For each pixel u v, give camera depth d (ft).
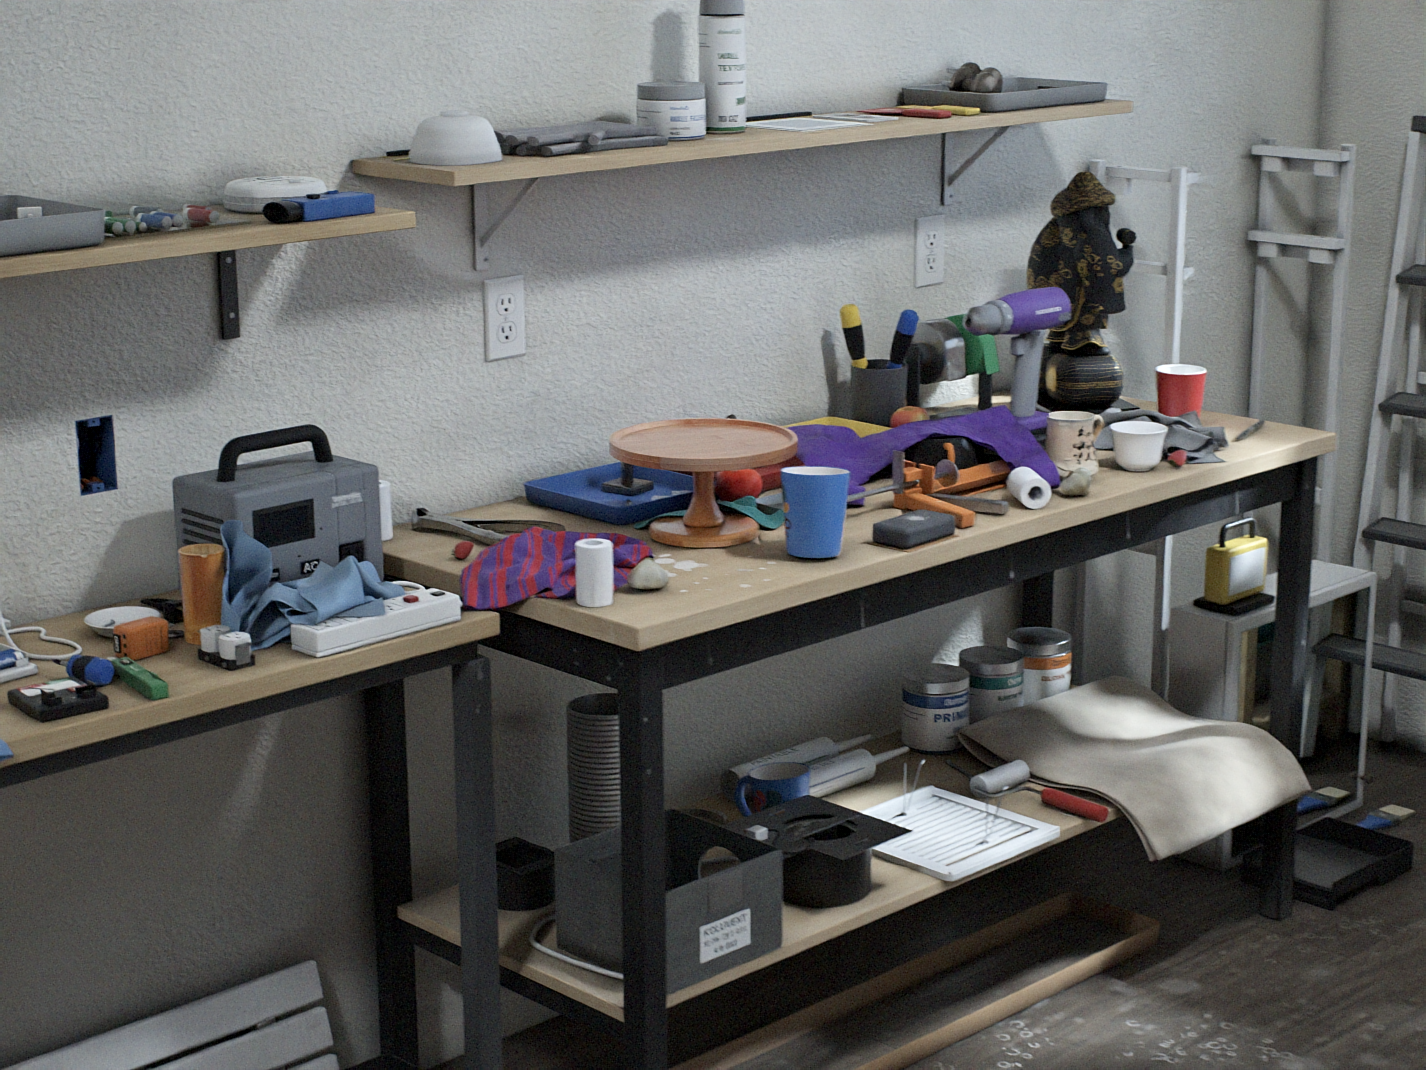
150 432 10.200
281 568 10.014
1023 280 14.008
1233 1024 12.305
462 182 10.205
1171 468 12.152
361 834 11.358
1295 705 13.234
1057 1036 12.191
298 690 9.484
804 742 13.397
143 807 10.501
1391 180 15.548
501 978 10.834
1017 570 11.381
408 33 10.749
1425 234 15.328
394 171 10.449
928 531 10.752
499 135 10.772
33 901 10.205
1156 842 12.340
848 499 11.107
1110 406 13.220
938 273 13.458
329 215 9.743
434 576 10.486
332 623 9.546
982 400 13.438
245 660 9.346
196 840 10.722
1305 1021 12.332
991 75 12.720
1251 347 15.732
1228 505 12.503
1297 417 16.253
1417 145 15.067
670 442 10.854
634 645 9.633
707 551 10.694
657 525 10.913
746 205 12.370
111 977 10.540
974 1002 12.481
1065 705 13.511
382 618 9.649
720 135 11.549
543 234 11.483
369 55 10.627
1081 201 12.981
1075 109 12.930
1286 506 12.993
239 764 10.810
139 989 10.651
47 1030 10.363
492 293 11.311
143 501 10.235
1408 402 15.212
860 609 10.658
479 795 10.192
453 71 10.955
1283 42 15.384
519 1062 11.957
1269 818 13.431
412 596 9.827
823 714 13.465
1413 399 15.247
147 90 9.910
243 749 10.811
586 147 10.825
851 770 12.669
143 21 9.842
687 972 10.445
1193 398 12.987
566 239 11.586
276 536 9.968
